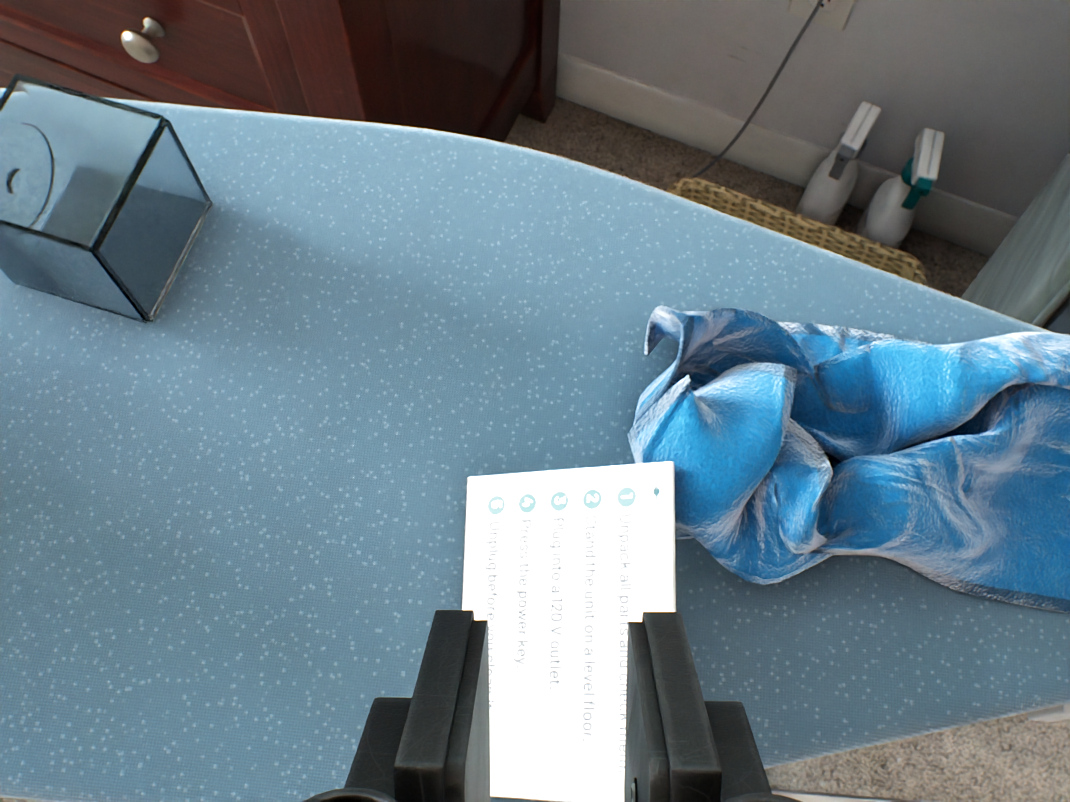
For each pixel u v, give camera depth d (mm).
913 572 495
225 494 504
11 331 533
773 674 477
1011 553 492
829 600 489
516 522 474
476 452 513
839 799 510
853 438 505
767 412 456
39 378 524
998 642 483
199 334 534
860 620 486
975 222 1390
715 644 481
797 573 472
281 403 521
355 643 479
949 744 1204
